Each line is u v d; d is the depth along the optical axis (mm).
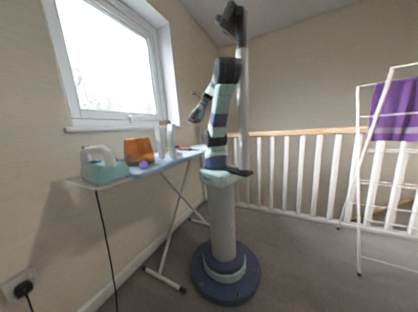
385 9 1517
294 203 2327
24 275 574
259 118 2302
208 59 2046
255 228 1398
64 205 700
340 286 862
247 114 679
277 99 2134
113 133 898
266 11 1641
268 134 1465
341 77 1775
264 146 2355
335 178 1302
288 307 780
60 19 799
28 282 570
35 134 610
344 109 1823
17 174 570
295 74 1976
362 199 1927
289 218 1511
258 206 1693
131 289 924
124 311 812
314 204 1422
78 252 755
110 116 1032
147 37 1312
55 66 658
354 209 1989
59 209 684
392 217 1182
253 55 2157
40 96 619
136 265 1058
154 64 1377
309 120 2011
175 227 1459
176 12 1398
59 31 782
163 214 1319
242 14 599
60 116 678
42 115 626
